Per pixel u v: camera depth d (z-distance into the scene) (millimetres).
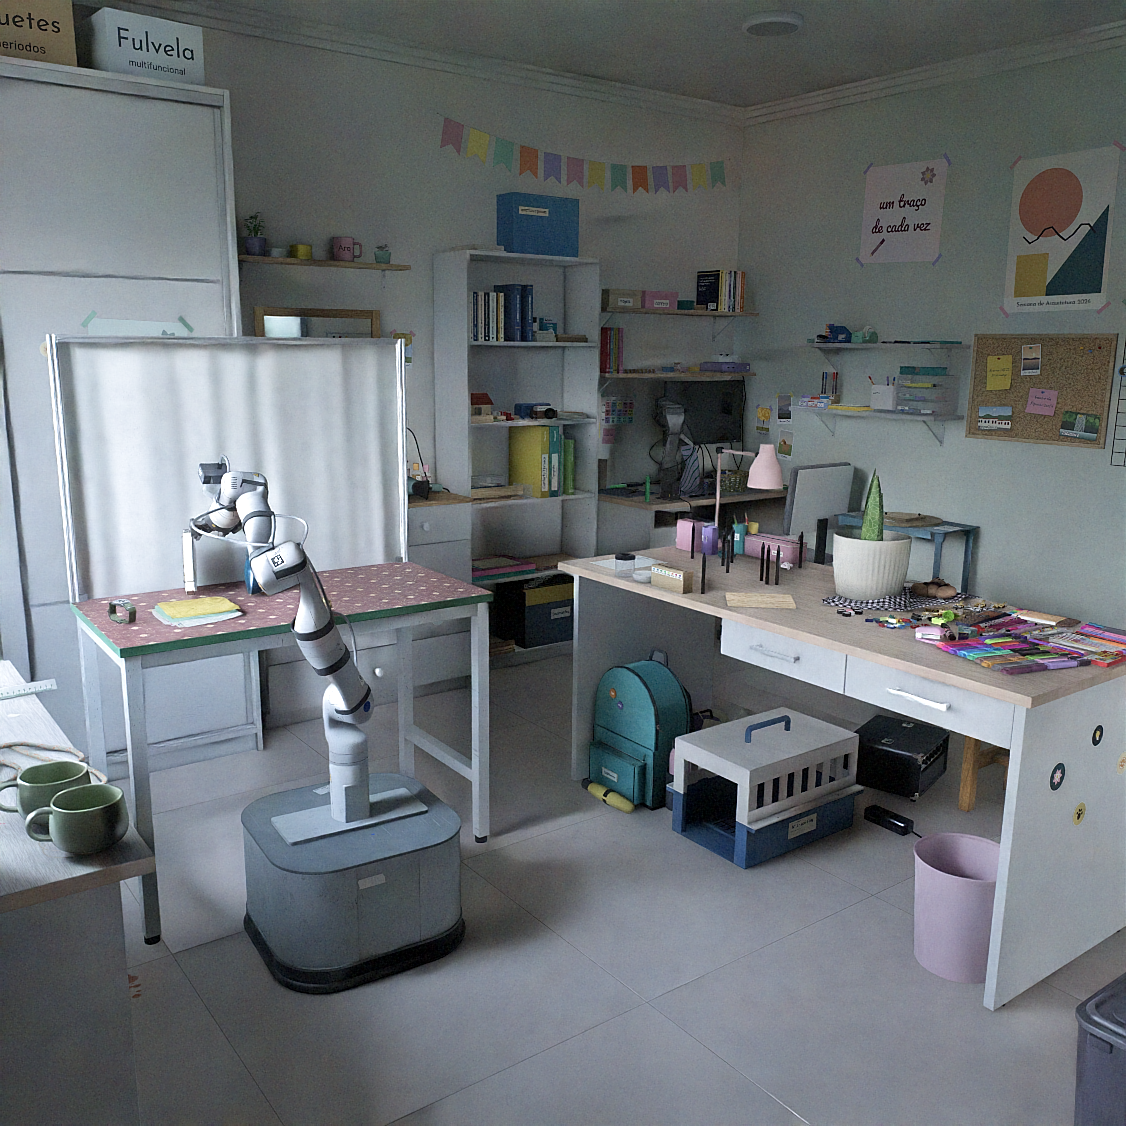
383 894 2376
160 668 3517
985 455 4486
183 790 3407
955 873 2579
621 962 2485
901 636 2533
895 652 2400
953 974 2420
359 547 3245
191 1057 2139
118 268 3224
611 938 2585
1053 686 2170
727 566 3217
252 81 3882
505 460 4820
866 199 4813
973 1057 2166
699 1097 2042
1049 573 4317
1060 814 2331
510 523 4899
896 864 2971
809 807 3007
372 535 3263
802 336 5204
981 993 2381
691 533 3535
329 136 4090
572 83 4658
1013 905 2274
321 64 4022
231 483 2393
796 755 2973
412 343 4457
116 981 1470
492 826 3177
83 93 3084
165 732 3566
